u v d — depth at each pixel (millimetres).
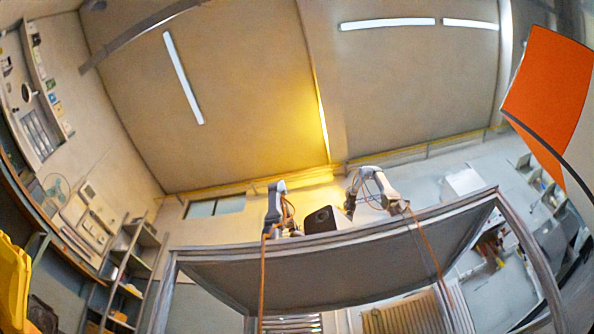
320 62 1894
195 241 2297
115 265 1780
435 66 2088
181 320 1479
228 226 2400
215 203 2905
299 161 2864
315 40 1774
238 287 990
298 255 697
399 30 1886
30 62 856
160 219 2741
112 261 1759
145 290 1729
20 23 561
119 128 2380
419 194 2046
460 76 2126
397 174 2404
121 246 1852
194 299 1670
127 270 1931
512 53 1575
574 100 267
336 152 2479
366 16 1829
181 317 1506
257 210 2515
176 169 2909
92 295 1263
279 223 870
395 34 1917
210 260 725
